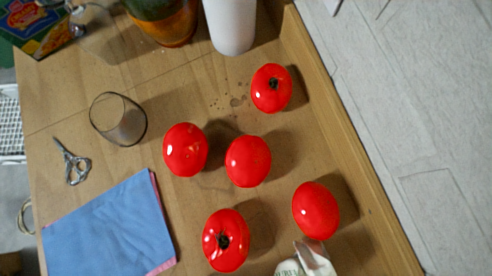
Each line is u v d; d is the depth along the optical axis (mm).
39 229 433
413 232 325
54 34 493
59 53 522
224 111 485
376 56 283
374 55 286
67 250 417
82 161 463
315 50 414
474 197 220
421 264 332
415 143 269
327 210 368
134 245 418
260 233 428
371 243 421
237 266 368
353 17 299
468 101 196
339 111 387
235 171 389
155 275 413
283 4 444
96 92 498
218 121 480
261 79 433
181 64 512
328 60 394
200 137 410
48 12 455
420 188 284
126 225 426
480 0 166
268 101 427
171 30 441
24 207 1297
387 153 324
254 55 515
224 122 479
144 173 452
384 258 392
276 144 467
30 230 1268
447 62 203
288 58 512
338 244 422
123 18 542
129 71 509
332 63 385
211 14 413
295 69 497
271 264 415
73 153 467
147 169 455
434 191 265
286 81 439
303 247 401
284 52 516
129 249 417
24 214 1288
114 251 416
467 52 184
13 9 413
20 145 1378
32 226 1272
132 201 436
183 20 438
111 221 428
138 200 437
